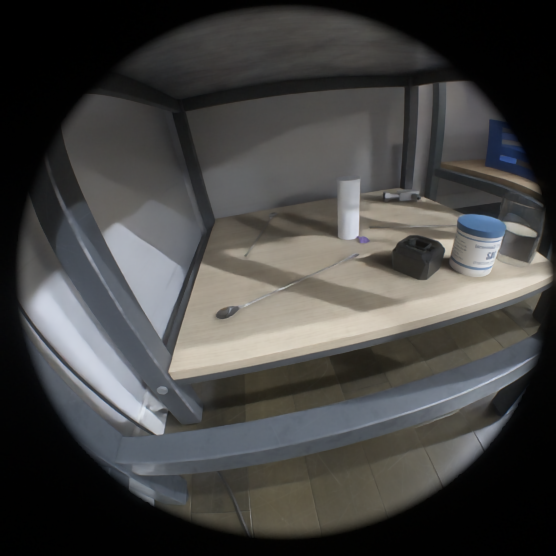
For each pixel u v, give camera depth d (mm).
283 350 301
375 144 813
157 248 499
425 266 363
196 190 738
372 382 386
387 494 246
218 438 185
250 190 836
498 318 449
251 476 289
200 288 452
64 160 170
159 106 471
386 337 326
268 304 383
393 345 444
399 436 306
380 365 412
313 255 503
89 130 304
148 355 265
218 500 264
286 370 431
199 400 375
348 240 541
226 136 734
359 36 306
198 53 302
